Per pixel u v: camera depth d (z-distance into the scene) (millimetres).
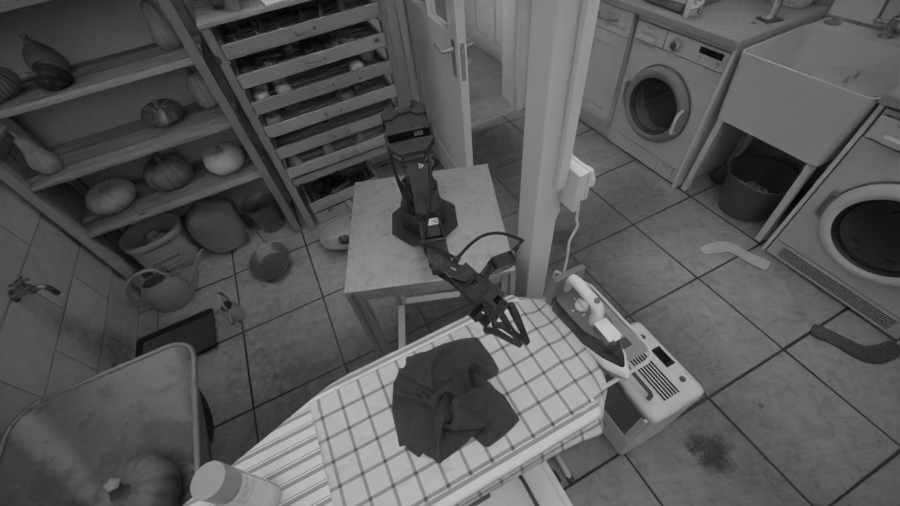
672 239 2177
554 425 809
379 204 1272
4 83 1567
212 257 2486
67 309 1749
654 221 2278
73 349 1686
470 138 2112
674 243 2158
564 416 818
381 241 1162
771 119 1775
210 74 1740
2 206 1647
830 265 1788
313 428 858
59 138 1989
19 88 1627
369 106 2353
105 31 1798
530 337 939
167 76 2016
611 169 2619
